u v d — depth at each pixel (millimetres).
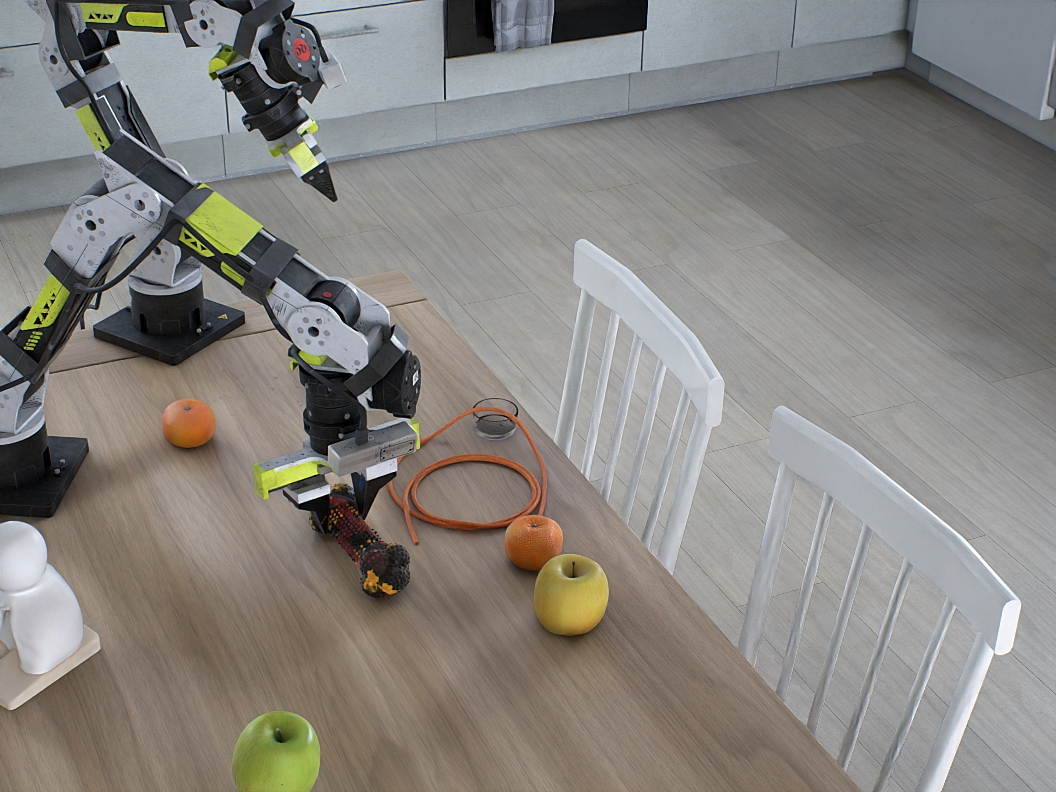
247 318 2287
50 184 4319
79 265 1738
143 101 4250
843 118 4959
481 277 4052
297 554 1835
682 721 1617
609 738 1596
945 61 4998
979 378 3681
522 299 3959
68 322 1789
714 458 3392
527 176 4564
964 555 1723
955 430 3498
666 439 3450
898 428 3501
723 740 1596
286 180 4515
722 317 3900
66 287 1742
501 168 4607
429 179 4537
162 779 1540
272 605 1758
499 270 4085
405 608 1758
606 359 2320
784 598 3008
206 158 4466
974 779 2627
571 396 2401
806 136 4837
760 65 5077
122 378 2146
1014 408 3576
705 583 3041
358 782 1540
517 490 1946
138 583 1786
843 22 5049
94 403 2094
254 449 2011
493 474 1974
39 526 1871
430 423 2067
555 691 1651
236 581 1792
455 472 1976
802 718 2739
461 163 4632
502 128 4803
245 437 2033
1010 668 2854
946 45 4979
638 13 4710
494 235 4250
